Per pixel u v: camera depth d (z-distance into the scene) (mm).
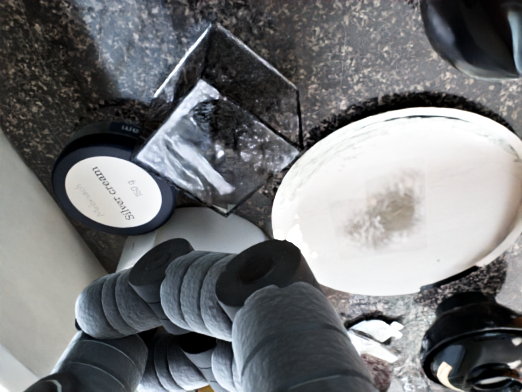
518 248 445
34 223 396
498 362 432
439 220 421
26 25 314
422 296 500
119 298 140
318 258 457
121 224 392
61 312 411
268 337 90
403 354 581
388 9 299
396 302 509
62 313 412
